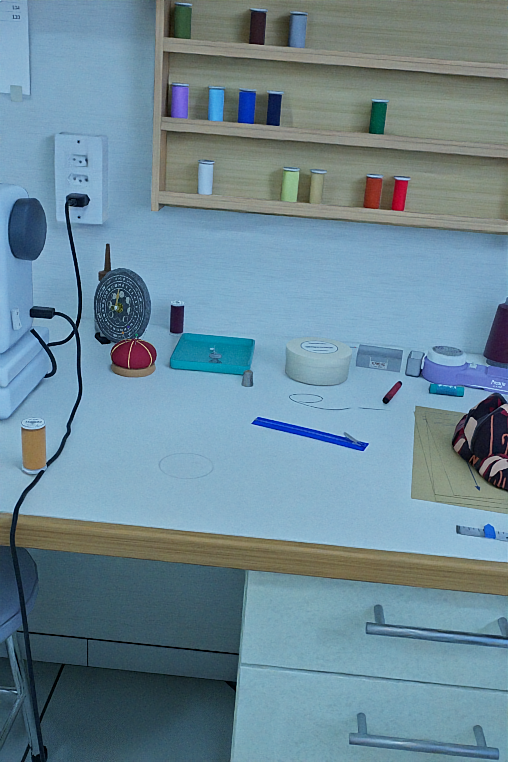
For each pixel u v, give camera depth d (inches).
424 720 34.39
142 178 50.64
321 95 47.85
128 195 51.09
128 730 59.27
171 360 46.26
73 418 39.24
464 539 31.51
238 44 45.15
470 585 30.14
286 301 52.97
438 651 33.02
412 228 50.69
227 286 52.85
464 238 50.71
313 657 33.54
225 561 30.45
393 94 47.57
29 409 39.84
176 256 52.34
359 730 33.58
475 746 33.10
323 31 46.57
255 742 35.45
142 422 39.40
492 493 35.08
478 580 30.03
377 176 47.93
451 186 49.29
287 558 30.22
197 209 51.13
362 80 47.40
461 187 49.27
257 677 34.12
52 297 53.92
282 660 33.71
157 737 58.86
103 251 52.53
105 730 59.11
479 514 33.43
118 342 45.47
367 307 52.76
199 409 41.38
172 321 51.78
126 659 64.47
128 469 34.82
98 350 48.49
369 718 34.54
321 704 34.43
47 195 51.42
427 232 50.72
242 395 43.56
